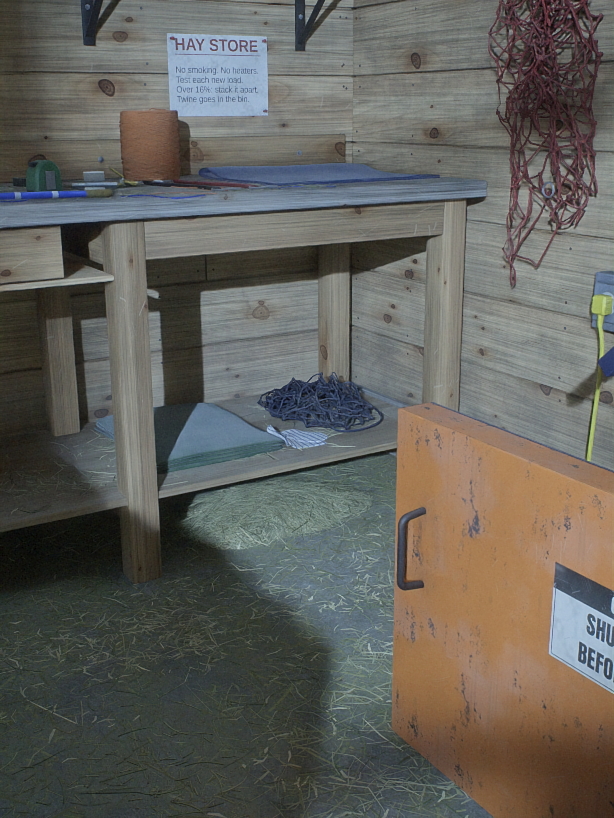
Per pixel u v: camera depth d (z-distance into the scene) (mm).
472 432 1376
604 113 2162
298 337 3063
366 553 2412
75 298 2667
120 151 2609
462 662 1449
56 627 2076
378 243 2960
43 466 2409
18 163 2483
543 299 2408
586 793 1264
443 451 1410
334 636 2032
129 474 2186
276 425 2710
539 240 2389
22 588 2247
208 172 2620
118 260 2053
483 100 2480
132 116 2464
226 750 1671
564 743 1285
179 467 2379
